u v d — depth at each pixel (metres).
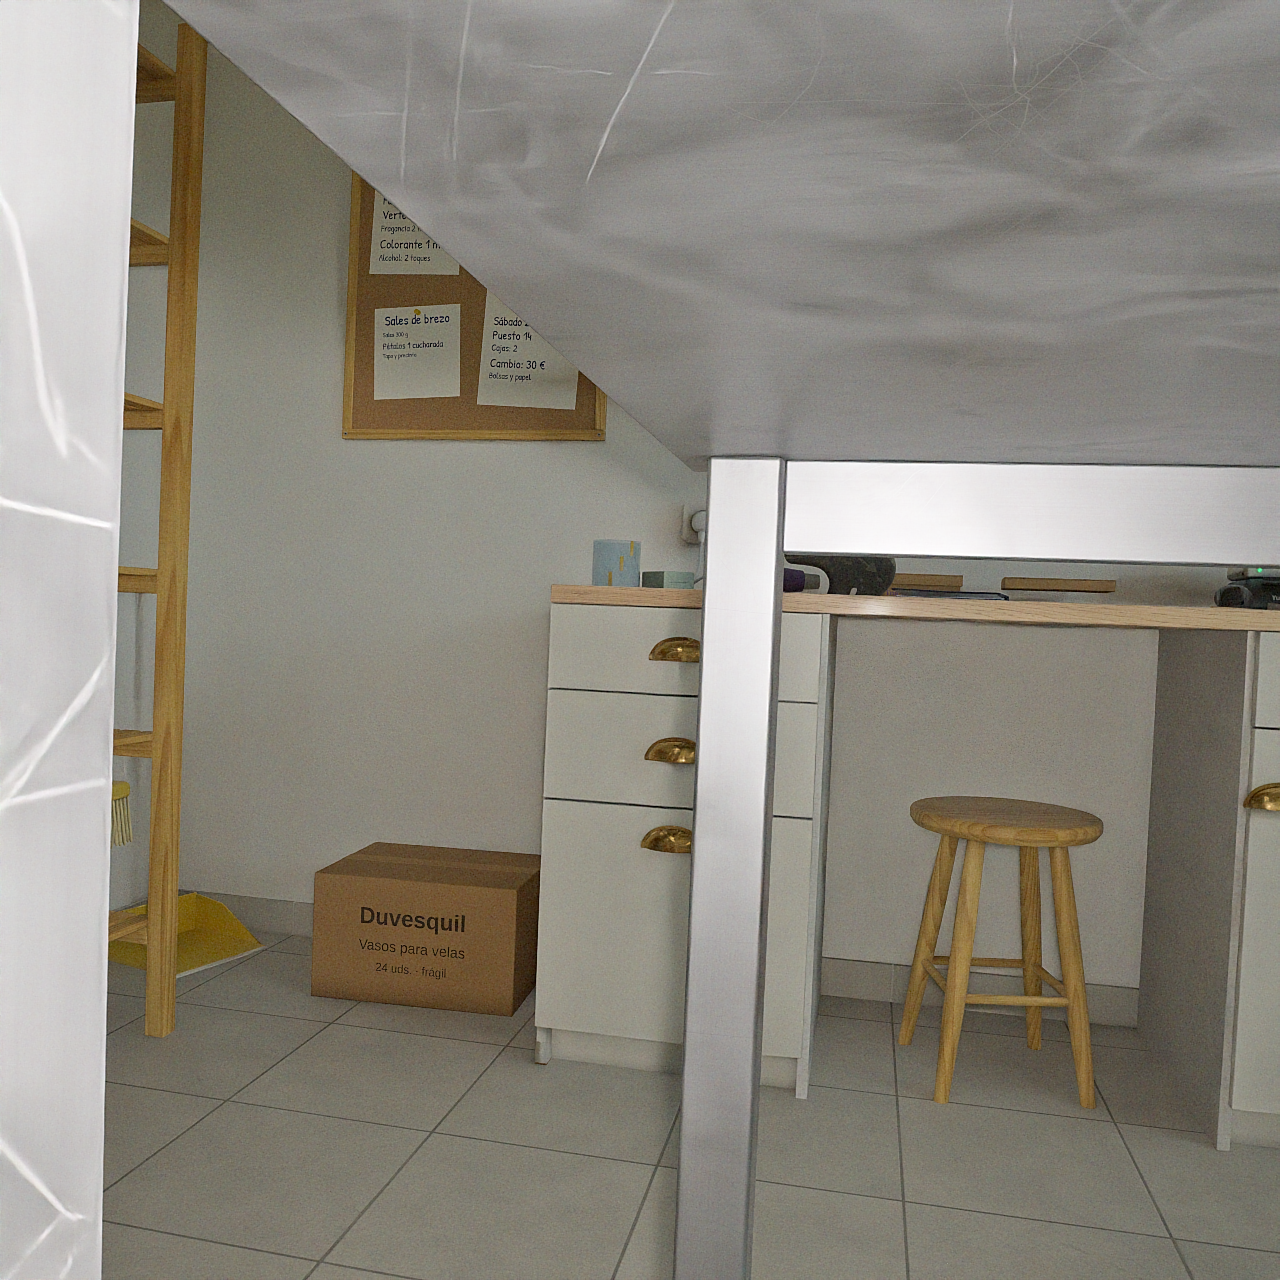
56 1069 0.065
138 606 2.371
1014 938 2.141
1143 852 2.089
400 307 2.379
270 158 2.454
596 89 0.180
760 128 0.192
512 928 2.012
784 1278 1.242
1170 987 1.869
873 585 1.791
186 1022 1.921
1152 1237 1.353
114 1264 1.211
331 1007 2.026
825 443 0.524
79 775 0.066
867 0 0.150
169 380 1.824
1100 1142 1.606
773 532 0.569
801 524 0.578
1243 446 0.482
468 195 0.228
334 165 2.421
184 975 2.158
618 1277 1.231
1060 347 0.330
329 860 2.448
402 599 2.401
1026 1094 1.766
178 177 1.816
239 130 2.469
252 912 2.477
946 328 0.314
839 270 0.267
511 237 0.253
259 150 2.459
